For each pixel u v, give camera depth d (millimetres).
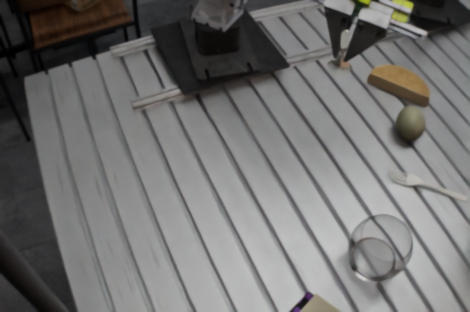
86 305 649
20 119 1848
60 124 857
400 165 831
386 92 943
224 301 666
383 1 604
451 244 732
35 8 1498
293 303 667
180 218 747
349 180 806
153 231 731
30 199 1766
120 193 771
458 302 680
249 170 810
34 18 1771
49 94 916
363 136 867
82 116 872
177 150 830
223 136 853
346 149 846
